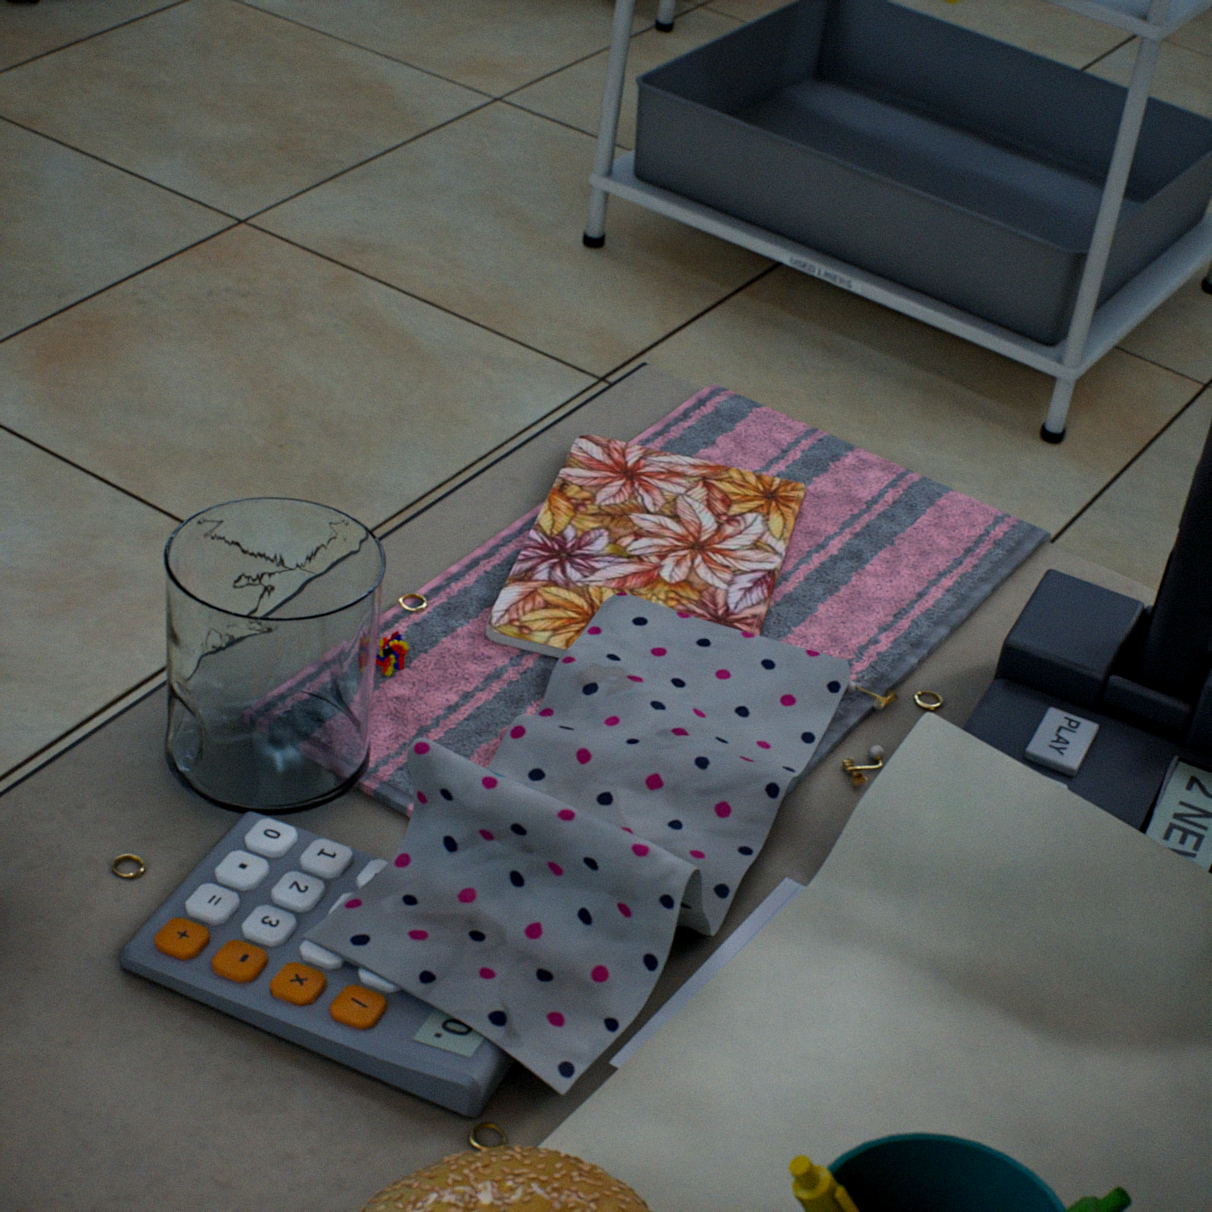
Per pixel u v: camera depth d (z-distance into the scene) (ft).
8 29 10.905
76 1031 2.670
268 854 2.886
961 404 9.072
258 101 10.528
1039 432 8.976
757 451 3.825
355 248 9.502
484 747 3.147
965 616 3.537
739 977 2.871
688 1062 2.747
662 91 9.258
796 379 9.069
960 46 10.276
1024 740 3.126
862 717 3.306
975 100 10.340
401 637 3.318
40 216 9.434
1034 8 12.694
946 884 2.967
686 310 9.404
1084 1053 2.830
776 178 9.163
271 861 2.882
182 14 11.247
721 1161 2.630
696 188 9.410
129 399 8.401
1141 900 2.883
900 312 9.615
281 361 8.730
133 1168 2.520
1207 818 3.033
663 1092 2.704
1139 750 3.138
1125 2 8.070
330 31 11.261
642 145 9.455
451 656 3.297
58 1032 2.665
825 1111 2.708
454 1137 2.615
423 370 8.795
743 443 3.839
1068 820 2.922
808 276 9.769
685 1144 2.645
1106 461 8.866
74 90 10.428
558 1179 2.366
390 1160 2.577
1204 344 9.739
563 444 3.798
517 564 3.460
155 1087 2.618
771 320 9.423
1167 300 10.022
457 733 3.164
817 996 2.859
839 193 9.030
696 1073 2.734
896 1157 2.266
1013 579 3.643
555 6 11.836
